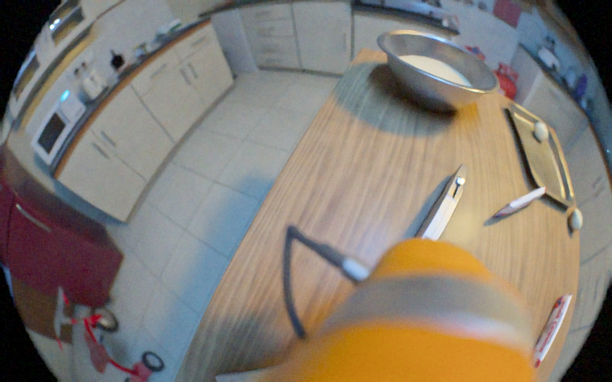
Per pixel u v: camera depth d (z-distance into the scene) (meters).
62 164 0.592
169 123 1.350
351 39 1.349
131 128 1.047
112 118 0.874
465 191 0.255
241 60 1.930
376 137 0.318
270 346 0.194
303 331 0.088
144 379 0.624
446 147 0.296
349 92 0.381
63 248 0.587
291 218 0.268
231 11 1.360
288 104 1.662
